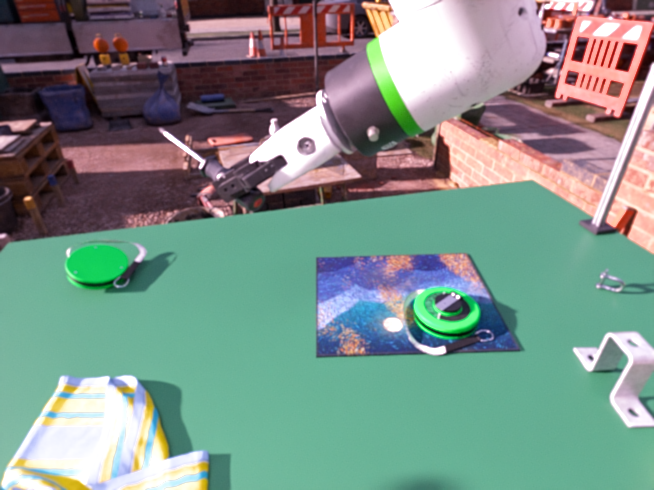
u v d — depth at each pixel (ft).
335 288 2.820
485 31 1.067
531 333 2.447
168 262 3.142
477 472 1.763
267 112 17.123
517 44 1.105
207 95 17.743
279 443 1.889
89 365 2.299
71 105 14.891
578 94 16.304
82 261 2.881
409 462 1.804
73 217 9.623
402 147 13.097
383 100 1.245
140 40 21.748
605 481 1.722
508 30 1.076
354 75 1.272
